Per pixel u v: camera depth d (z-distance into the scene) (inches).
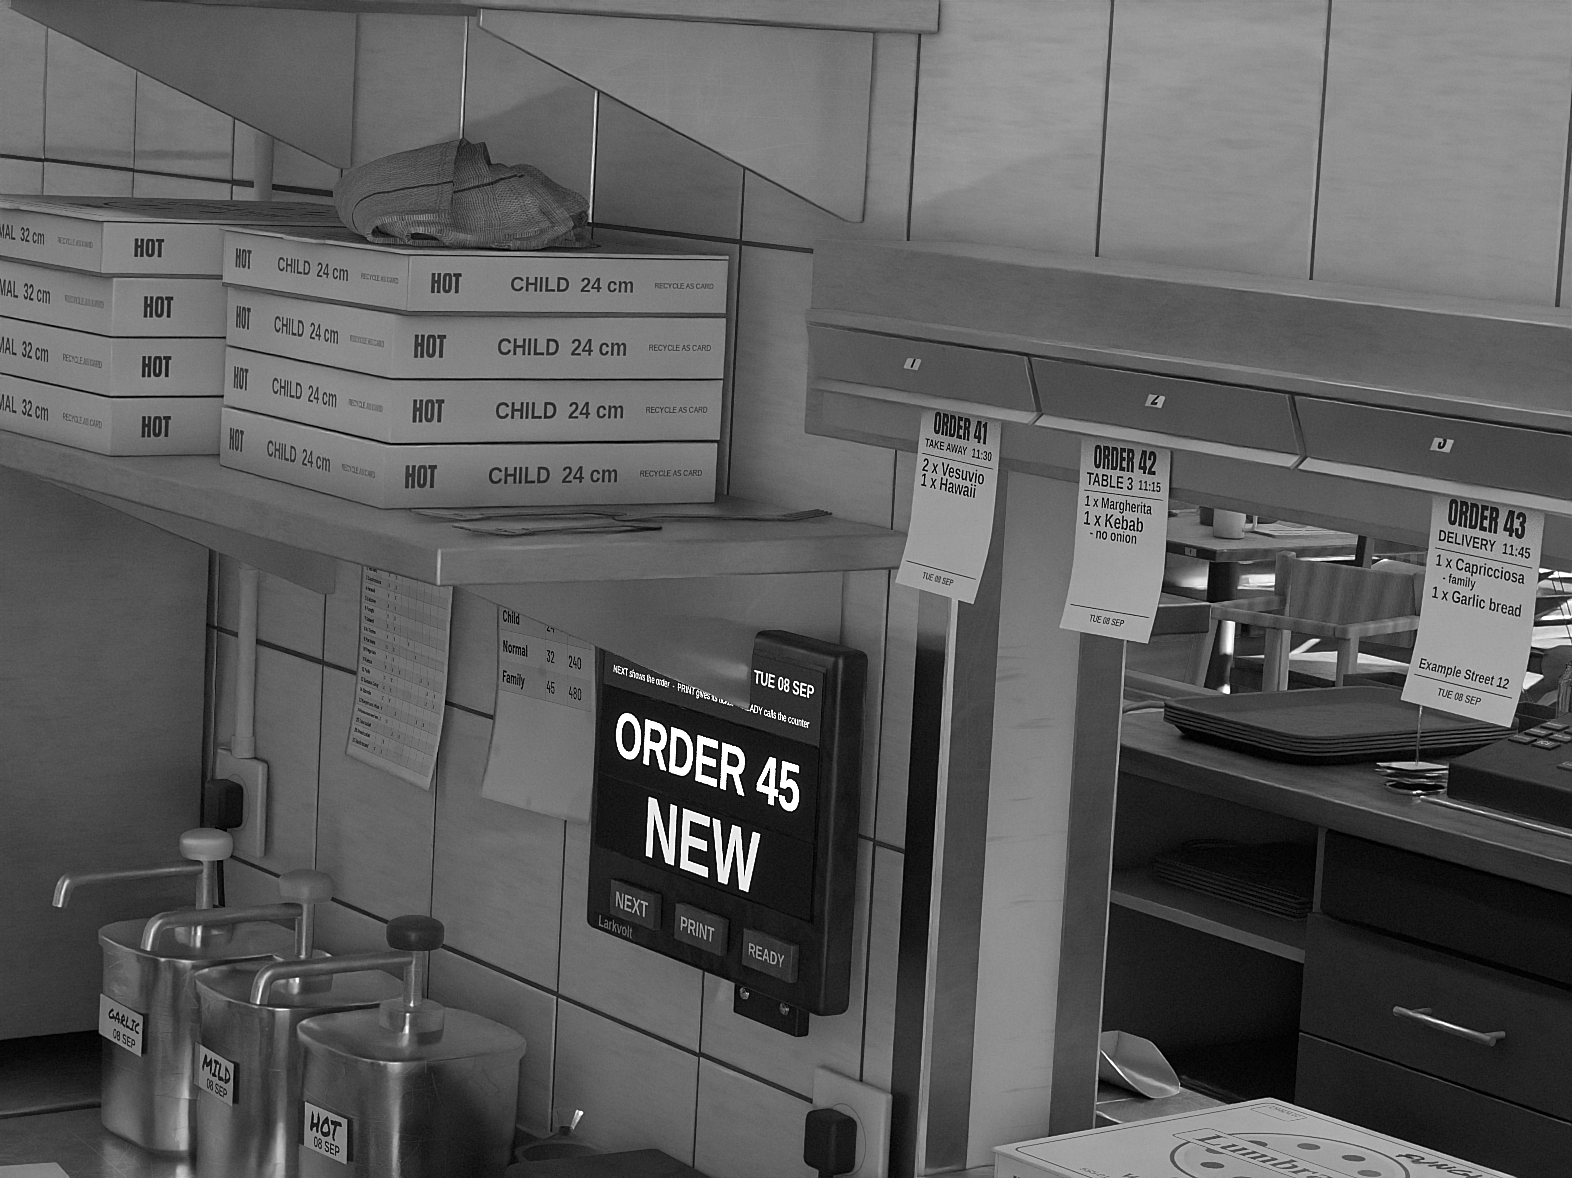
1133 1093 139.37
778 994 104.38
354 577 129.04
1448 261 87.06
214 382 113.65
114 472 110.17
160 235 111.97
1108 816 106.34
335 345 104.88
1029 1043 106.02
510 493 104.65
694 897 107.56
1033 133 98.99
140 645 134.69
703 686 104.01
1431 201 87.43
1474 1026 189.06
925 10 101.54
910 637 103.97
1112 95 96.39
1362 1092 195.67
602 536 99.32
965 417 92.70
